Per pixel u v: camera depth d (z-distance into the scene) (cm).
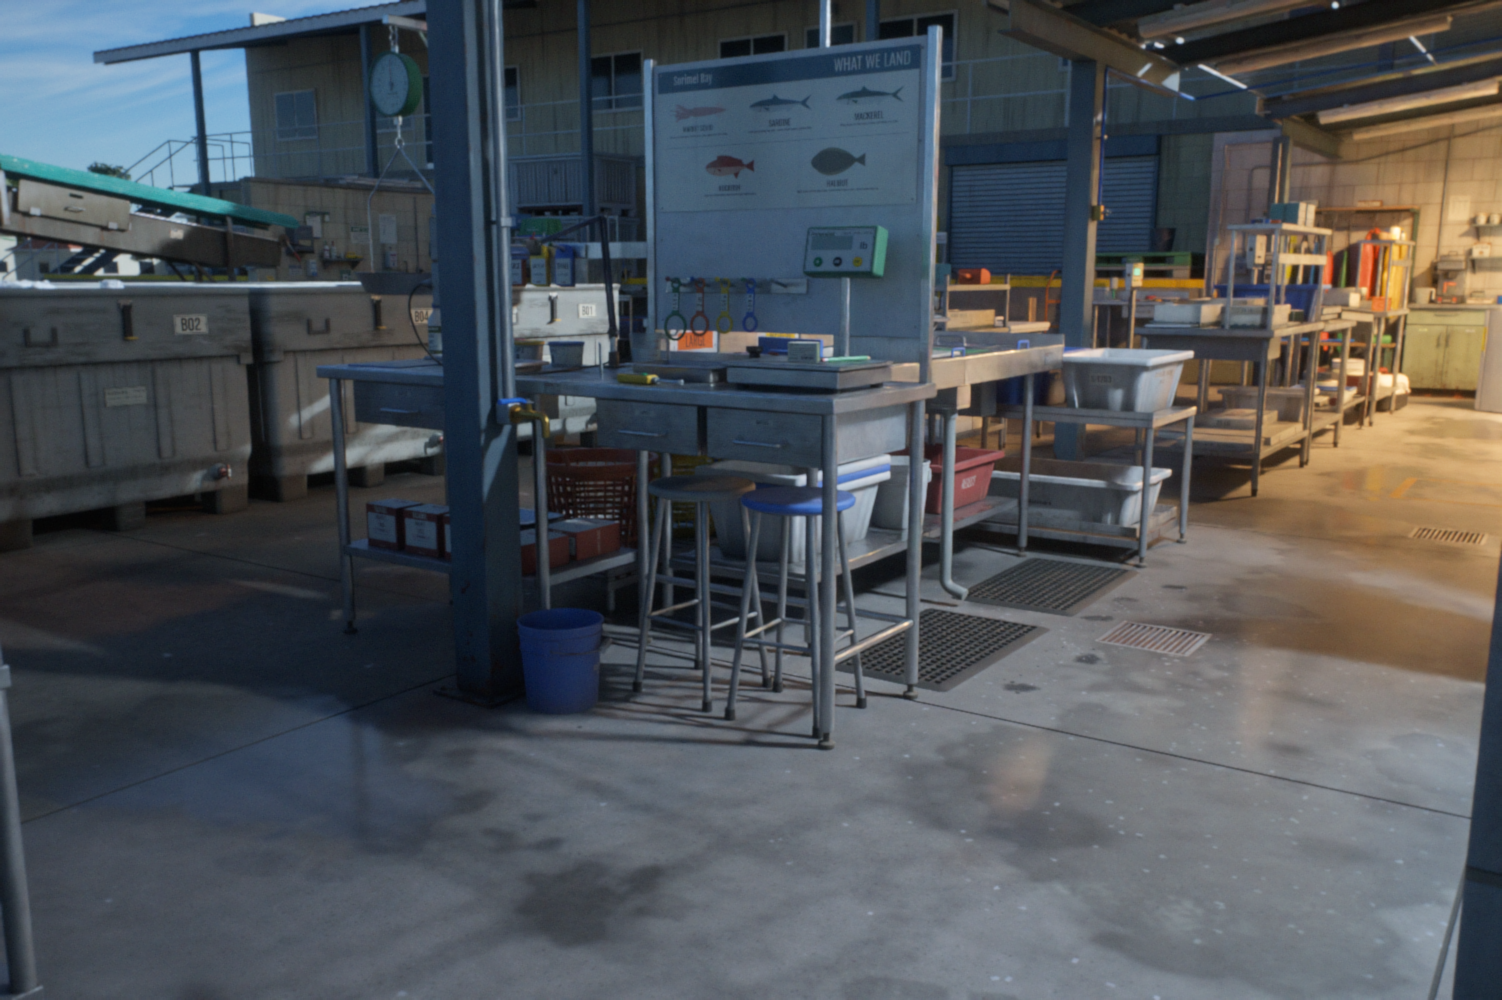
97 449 560.9
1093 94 685.7
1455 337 1188.7
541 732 326.9
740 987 210.5
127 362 568.9
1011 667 381.3
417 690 359.8
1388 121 1173.2
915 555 344.8
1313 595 467.7
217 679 369.8
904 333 340.8
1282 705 348.5
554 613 355.6
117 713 341.5
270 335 631.4
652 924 230.7
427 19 324.0
